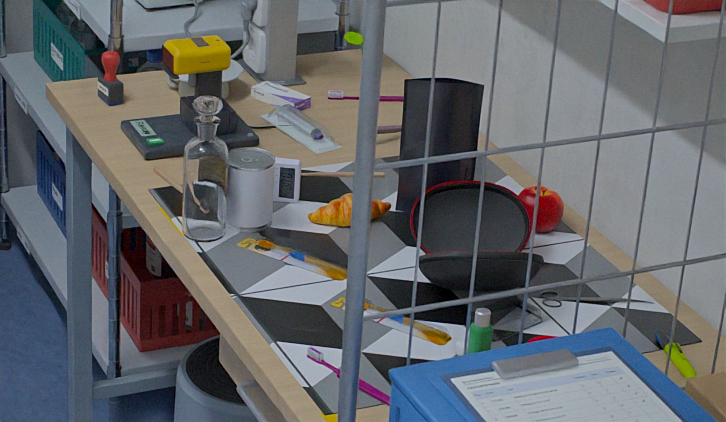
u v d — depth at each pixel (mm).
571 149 3048
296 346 2585
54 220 4431
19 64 4361
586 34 2956
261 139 3221
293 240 2877
